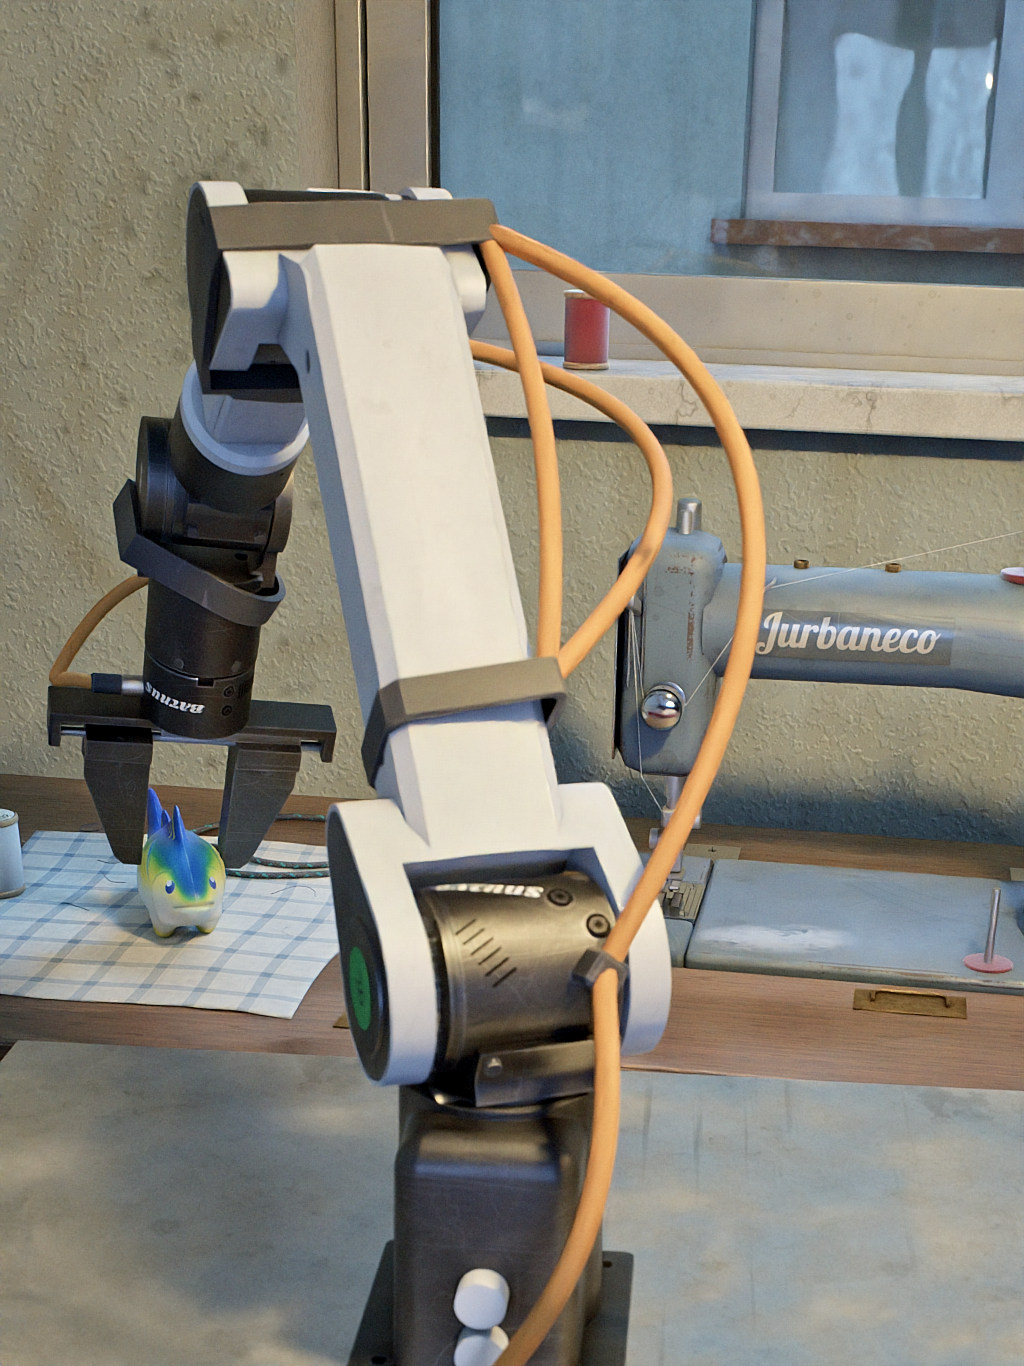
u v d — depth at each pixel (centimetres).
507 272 67.8
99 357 131.6
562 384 76.7
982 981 106.1
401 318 63.7
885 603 104.5
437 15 129.5
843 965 107.2
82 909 113.5
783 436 127.0
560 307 134.9
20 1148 76.9
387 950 57.4
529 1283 60.5
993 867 125.5
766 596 105.4
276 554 96.4
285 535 94.6
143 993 102.0
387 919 57.9
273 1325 65.5
